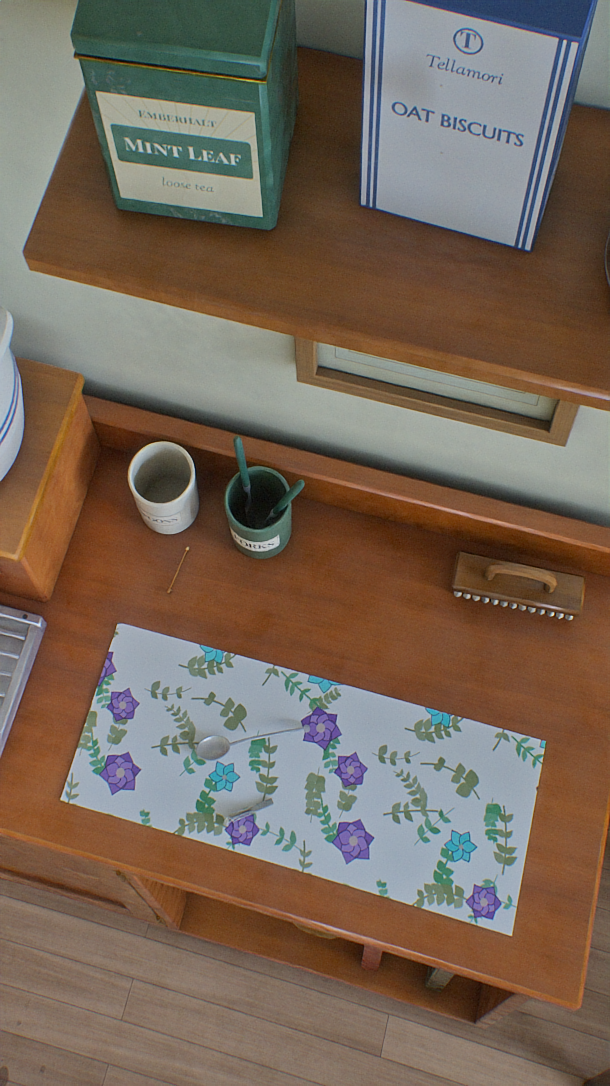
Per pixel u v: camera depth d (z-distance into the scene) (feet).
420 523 5.050
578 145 3.069
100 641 4.960
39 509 4.560
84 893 6.891
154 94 2.654
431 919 4.552
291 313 2.919
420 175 2.855
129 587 5.040
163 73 2.595
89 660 4.933
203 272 2.964
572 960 4.494
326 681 4.875
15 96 3.710
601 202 3.008
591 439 4.461
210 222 3.015
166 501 5.152
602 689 4.846
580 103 3.120
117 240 3.001
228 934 7.011
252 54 2.522
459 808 4.687
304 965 6.944
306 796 4.715
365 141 2.819
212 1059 7.109
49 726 4.841
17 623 4.960
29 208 4.190
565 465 4.671
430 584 5.016
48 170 3.975
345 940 6.986
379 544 5.083
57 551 4.973
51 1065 7.121
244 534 4.857
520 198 2.811
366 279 2.948
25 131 3.838
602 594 4.985
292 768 4.755
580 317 2.897
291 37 2.859
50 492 4.738
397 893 4.582
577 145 3.069
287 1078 7.066
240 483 4.951
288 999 7.211
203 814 4.700
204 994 7.231
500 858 4.619
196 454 5.074
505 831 4.654
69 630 4.980
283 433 5.077
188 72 2.576
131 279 2.967
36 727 4.841
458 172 2.805
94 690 4.888
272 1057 7.106
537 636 4.928
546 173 2.718
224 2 2.570
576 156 3.057
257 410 4.968
